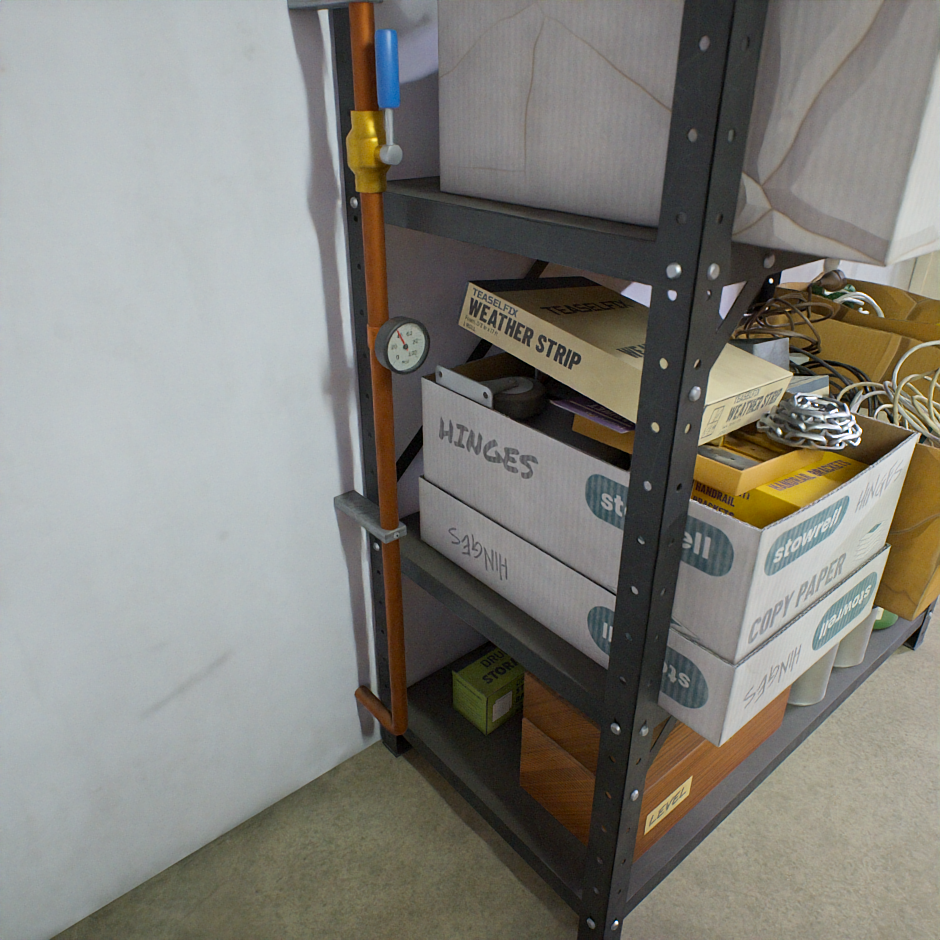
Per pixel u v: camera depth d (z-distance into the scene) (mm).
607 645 762
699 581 648
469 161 707
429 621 1179
